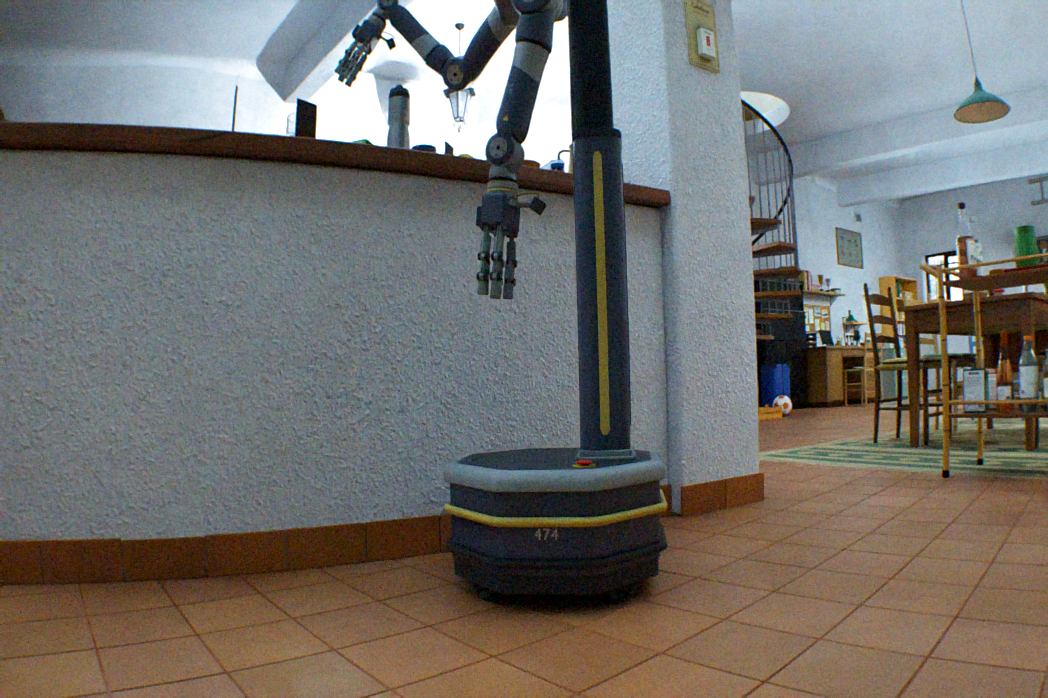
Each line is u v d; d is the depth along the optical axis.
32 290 1.289
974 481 2.305
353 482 1.682
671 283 2.217
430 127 6.545
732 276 2.332
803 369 8.660
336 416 1.669
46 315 1.306
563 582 1.284
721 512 2.197
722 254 2.312
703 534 1.896
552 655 1.068
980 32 4.993
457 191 1.870
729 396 2.296
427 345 1.805
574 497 1.283
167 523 1.436
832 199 9.935
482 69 1.935
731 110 2.385
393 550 1.716
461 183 1.878
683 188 2.232
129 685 0.846
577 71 1.488
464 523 1.402
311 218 1.656
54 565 1.274
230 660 0.996
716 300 2.284
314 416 1.640
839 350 8.699
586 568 1.261
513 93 1.286
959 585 1.187
